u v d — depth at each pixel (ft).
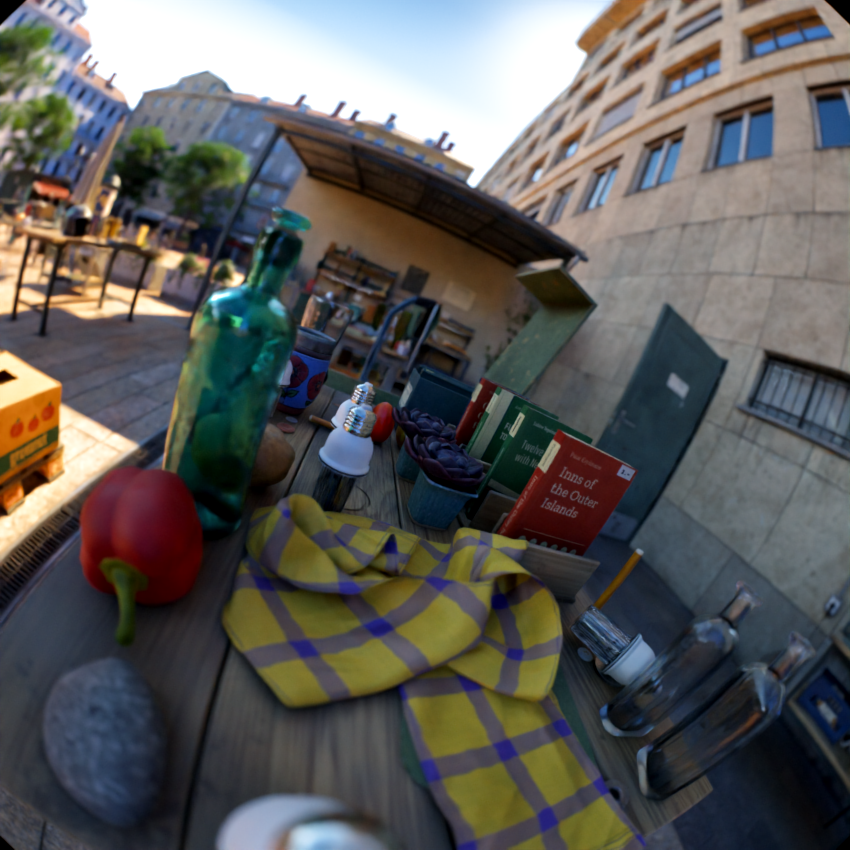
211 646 0.497
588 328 17.118
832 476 4.487
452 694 0.611
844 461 4.225
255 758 0.342
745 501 6.841
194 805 0.214
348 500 1.233
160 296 14.244
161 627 0.468
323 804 0.178
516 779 0.432
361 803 0.335
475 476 1.249
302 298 15.008
